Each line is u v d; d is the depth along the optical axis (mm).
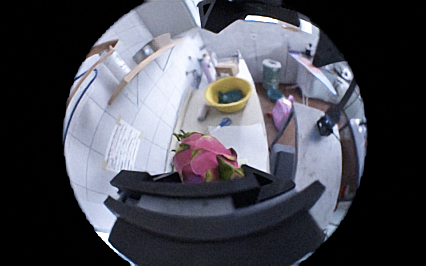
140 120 365
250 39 984
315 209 177
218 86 635
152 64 376
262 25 643
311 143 331
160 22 195
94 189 91
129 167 287
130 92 289
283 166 812
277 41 841
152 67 383
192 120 647
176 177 83
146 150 396
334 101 867
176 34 315
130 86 281
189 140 111
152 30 232
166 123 551
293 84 1577
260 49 1123
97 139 151
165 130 542
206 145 96
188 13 184
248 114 545
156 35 281
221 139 524
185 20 229
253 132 489
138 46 229
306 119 388
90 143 118
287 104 964
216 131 555
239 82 583
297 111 427
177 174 86
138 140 352
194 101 734
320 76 515
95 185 103
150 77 389
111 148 213
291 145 1137
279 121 1152
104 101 168
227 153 94
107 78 149
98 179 126
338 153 217
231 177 59
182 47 630
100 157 158
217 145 99
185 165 84
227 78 598
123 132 274
